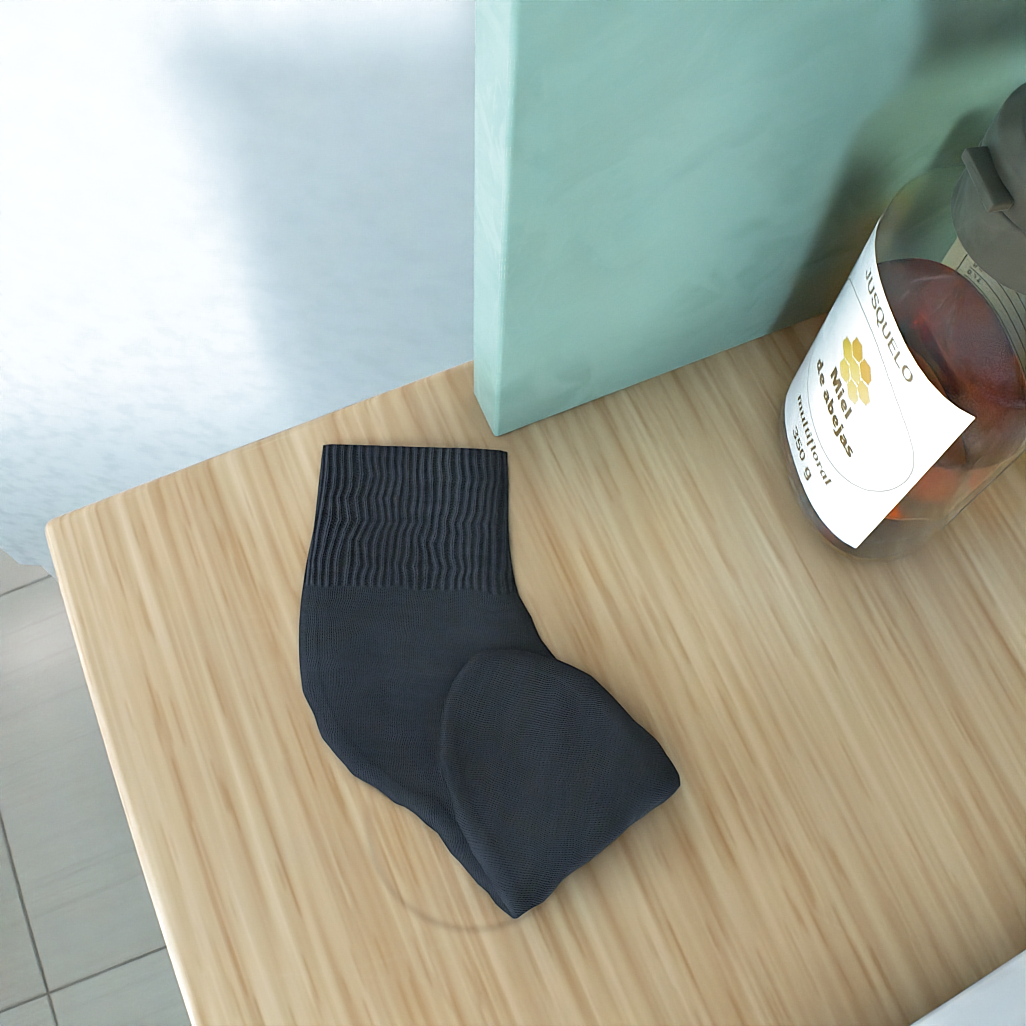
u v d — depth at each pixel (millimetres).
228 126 502
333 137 506
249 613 312
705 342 332
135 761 296
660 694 303
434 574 314
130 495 326
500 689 298
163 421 802
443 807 288
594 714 294
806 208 281
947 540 320
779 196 270
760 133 241
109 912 1123
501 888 273
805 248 302
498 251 247
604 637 309
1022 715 299
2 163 532
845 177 274
